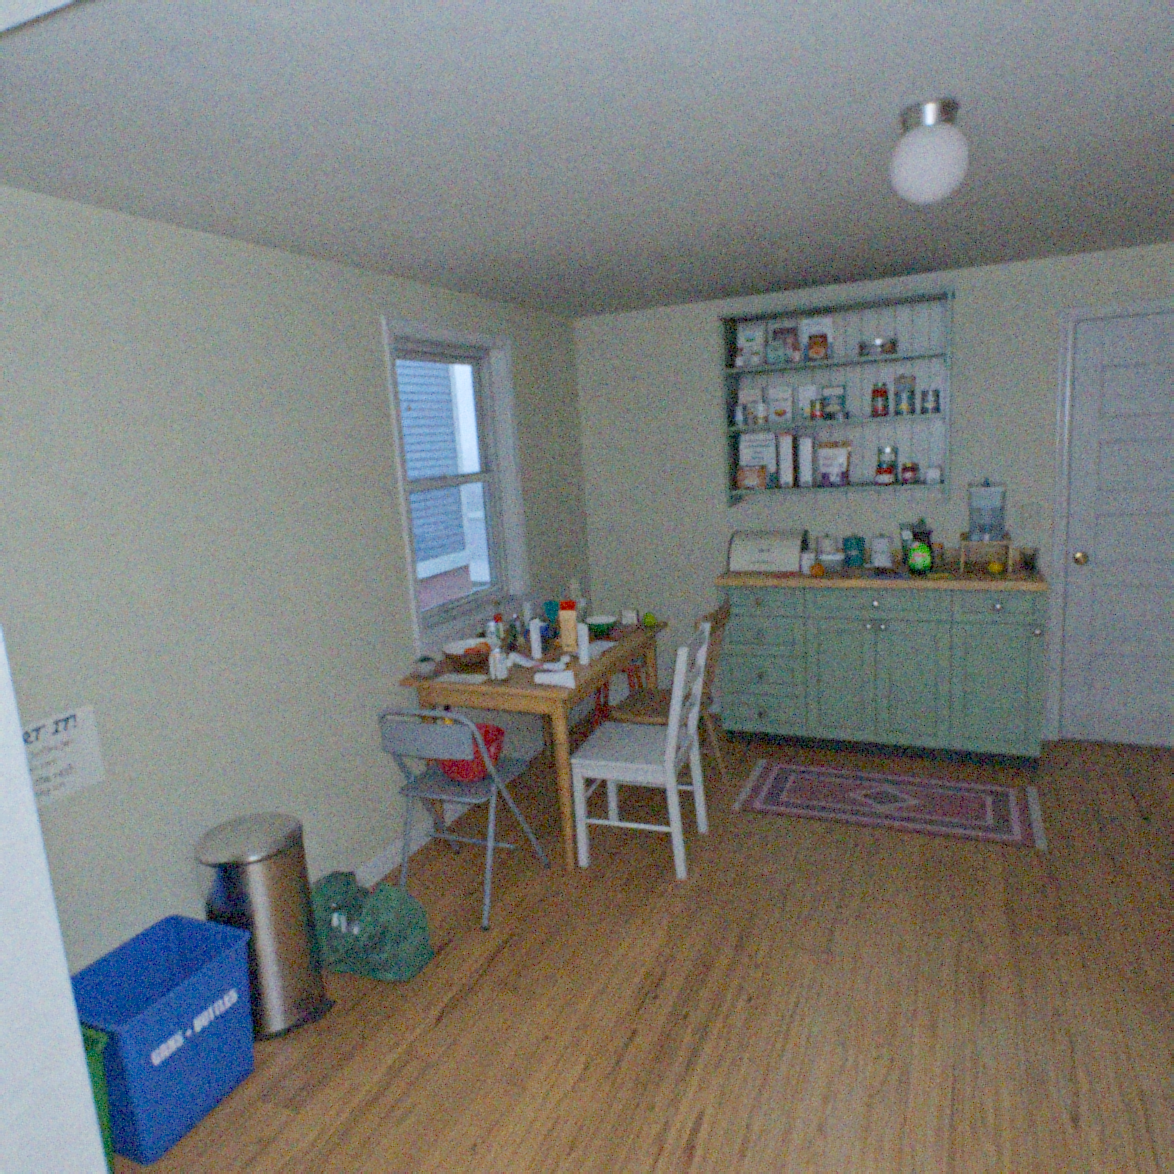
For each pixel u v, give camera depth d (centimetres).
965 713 385.9
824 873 309.6
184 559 243.3
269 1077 225.9
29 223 201.6
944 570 382.6
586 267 336.4
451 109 168.5
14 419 199.2
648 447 477.7
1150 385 376.5
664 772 306.6
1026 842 321.4
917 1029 228.2
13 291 198.5
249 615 265.8
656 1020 238.2
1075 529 398.4
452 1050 231.6
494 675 317.4
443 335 360.3
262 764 271.7
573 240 288.4
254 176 201.2
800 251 332.0
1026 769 387.2
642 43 145.1
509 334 414.3
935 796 364.8
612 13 134.1
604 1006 245.4
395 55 143.7
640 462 481.4
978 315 397.9
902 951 261.8
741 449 439.1
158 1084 199.6
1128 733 405.5
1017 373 395.9
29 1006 101.4
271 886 234.7
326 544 297.4
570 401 479.5
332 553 300.3
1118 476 388.1
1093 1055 215.2
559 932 283.5
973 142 210.5
